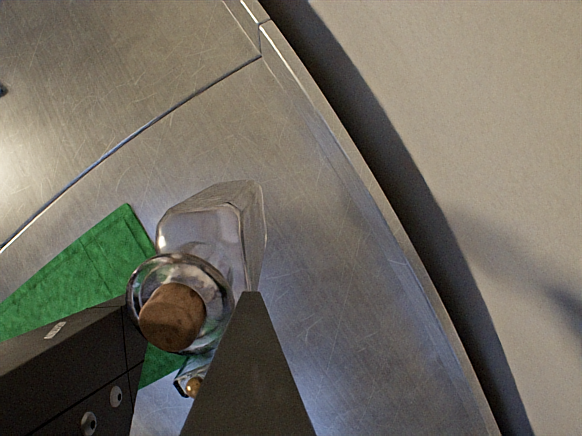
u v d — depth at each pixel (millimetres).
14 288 300
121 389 77
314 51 329
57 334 57
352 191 290
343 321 319
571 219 132
